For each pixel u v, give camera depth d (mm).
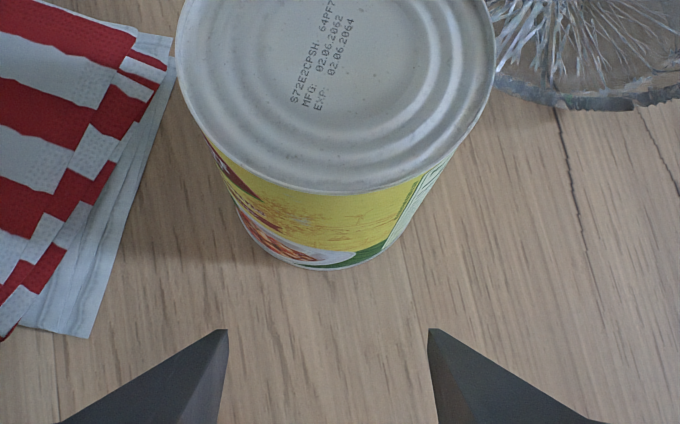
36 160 221
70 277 215
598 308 230
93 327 215
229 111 134
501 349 223
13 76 229
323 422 211
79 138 225
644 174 246
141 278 221
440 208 236
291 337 219
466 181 240
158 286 220
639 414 220
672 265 236
